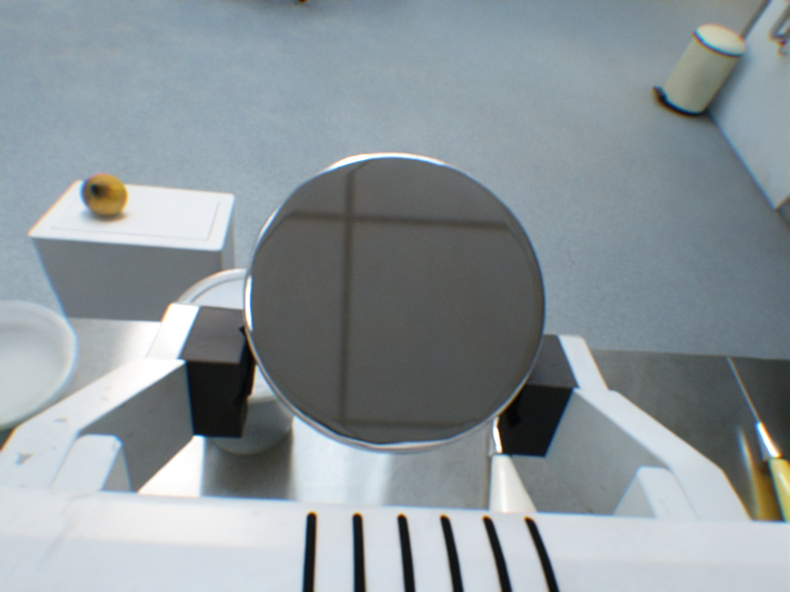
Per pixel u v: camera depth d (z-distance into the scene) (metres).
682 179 2.617
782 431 0.671
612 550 0.062
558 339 0.108
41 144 1.968
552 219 2.256
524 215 2.237
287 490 0.518
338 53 2.702
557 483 0.574
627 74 3.158
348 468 0.542
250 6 2.814
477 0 3.365
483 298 0.088
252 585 0.054
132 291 1.068
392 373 0.085
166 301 1.104
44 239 0.948
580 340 0.108
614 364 0.683
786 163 2.567
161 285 1.061
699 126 2.957
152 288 1.066
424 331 0.086
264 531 0.059
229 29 2.648
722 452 0.636
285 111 2.348
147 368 0.087
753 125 2.768
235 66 2.475
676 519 0.068
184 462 0.515
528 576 0.058
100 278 1.033
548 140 2.595
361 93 2.534
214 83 2.372
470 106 2.642
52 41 2.337
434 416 0.085
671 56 3.422
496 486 0.533
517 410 0.100
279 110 2.344
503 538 0.062
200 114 2.231
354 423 0.083
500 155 2.451
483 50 2.999
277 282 0.085
